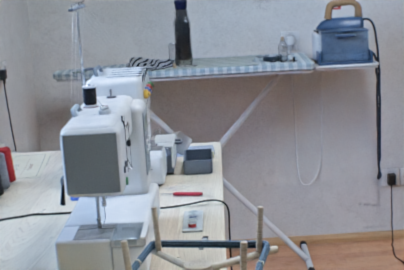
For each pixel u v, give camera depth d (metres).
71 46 3.933
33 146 3.877
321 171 4.029
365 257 3.858
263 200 4.063
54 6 3.897
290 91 3.956
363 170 4.025
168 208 2.100
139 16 3.900
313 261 3.855
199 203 2.126
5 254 1.825
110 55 3.938
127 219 1.730
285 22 3.893
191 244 1.425
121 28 3.912
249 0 3.876
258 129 3.995
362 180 4.035
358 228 4.082
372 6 3.871
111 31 3.916
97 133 1.590
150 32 3.914
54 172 2.541
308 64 3.491
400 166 4.018
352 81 3.941
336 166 4.023
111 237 1.636
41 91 3.977
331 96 3.957
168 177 2.401
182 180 2.359
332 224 4.080
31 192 2.327
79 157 1.599
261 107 3.974
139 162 1.894
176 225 1.961
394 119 3.973
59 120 4.003
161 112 3.987
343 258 3.866
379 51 3.911
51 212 2.124
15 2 3.660
